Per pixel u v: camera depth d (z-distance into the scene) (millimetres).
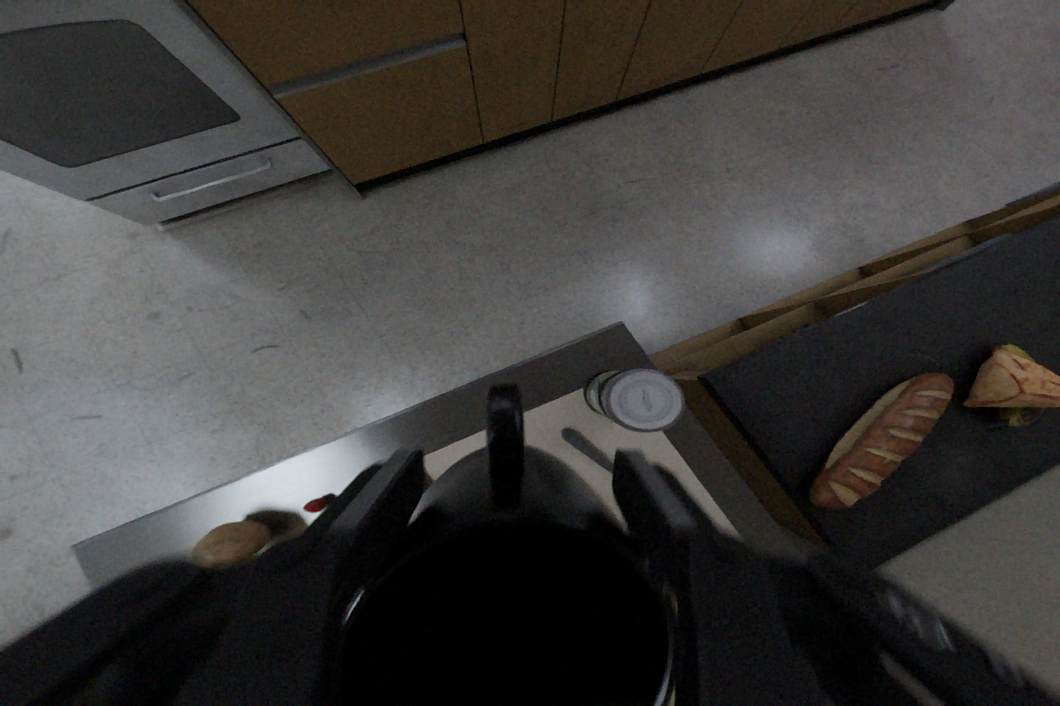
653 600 85
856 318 540
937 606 407
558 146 1448
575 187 1417
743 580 53
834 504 449
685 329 1333
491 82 1060
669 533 67
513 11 879
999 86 1651
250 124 1026
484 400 353
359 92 924
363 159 1152
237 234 1297
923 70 1641
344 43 797
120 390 1173
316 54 795
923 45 1670
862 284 938
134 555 310
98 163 962
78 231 1264
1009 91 1649
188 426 1165
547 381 360
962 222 1370
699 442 358
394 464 88
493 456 94
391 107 1006
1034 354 547
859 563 57
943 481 501
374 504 71
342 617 60
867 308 544
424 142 1188
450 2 802
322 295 1274
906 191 1510
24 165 895
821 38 1600
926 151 1555
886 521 486
